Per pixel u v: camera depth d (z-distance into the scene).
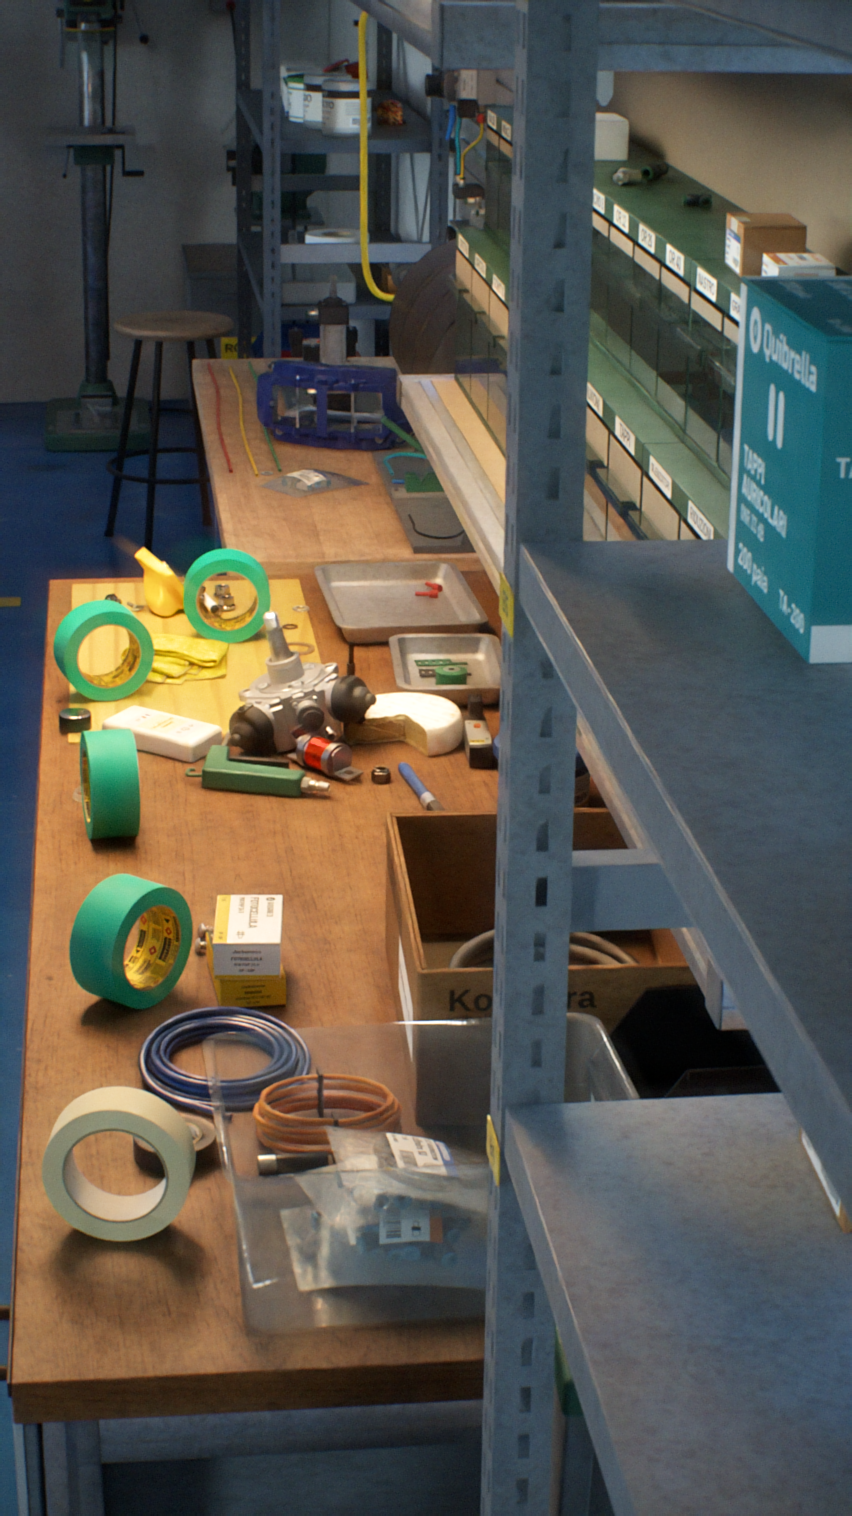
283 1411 1.836
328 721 3.005
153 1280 1.927
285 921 2.557
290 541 3.880
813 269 2.096
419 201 6.331
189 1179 1.959
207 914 2.571
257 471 4.267
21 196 8.730
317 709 2.965
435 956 2.465
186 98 8.688
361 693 2.982
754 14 0.850
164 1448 1.834
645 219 2.511
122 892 2.335
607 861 1.465
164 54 8.631
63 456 8.228
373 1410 1.844
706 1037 2.145
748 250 2.187
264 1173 2.079
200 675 3.255
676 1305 1.291
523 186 1.320
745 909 0.922
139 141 8.717
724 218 2.528
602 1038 2.149
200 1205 2.033
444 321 3.903
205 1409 1.822
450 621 3.405
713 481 2.208
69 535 7.334
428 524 3.935
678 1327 1.272
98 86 8.335
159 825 2.793
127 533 7.361
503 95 4.472
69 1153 1.956
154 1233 1.976
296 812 2.835
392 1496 1.920
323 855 2.720
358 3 2.032
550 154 1.315
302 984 2.421
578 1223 1.366
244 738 2.966
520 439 1.363
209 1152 2.089
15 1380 1.799
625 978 2.132
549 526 1.381
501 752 1.456
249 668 3.296
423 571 3.668
